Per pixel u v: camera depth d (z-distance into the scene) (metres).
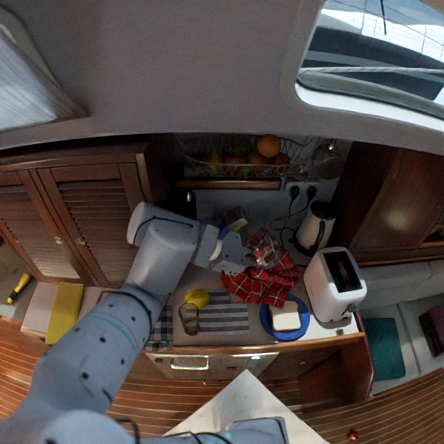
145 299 0.398
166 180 0.804
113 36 0.300
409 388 1.249
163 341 0.789
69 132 0.531
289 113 0.496
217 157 0.741
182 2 0.257
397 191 0.775
